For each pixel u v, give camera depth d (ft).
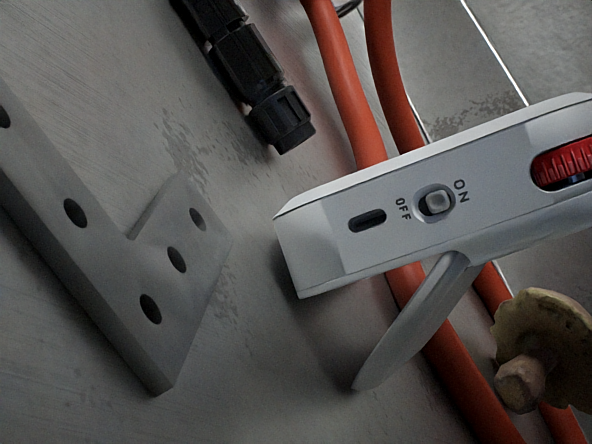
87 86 0.643
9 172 0.472
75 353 0.458
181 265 0.583
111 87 0.676
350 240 0.685
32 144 0.507
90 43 0.689
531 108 0.647
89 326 0.481
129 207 0.594
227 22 0.891
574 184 0.631
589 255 1.543
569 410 1.265
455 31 1.838
